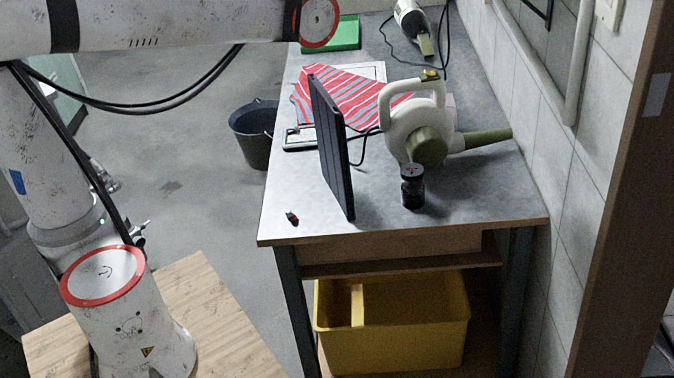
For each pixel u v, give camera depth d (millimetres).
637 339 1014
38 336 989
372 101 1559
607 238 862
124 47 649
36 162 761
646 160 772
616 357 1047
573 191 995
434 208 1194
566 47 970
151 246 2403
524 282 1274
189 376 893
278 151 1423
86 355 946
